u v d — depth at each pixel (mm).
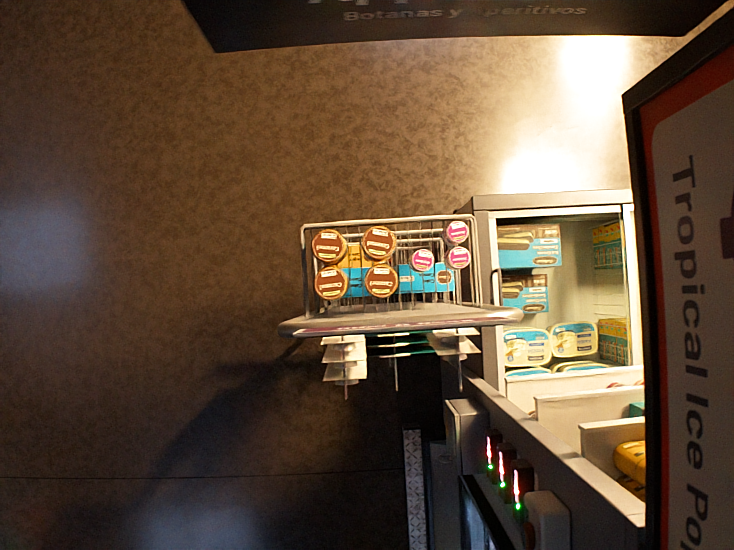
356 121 2892
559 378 1654
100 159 2888
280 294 2877
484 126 2893
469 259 1364
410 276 1460
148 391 2867
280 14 419
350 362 1238
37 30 2901
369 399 2868
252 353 2871
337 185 2886
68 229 2881
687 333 595
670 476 637
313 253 1414
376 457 2863
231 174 2887
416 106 2894
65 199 2884
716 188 523
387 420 2866
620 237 2153
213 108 2893
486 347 2014
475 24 456
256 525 2856
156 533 2854
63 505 2855
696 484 578
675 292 617
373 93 2895
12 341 2871
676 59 555
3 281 2876
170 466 2860
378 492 2859
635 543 713
